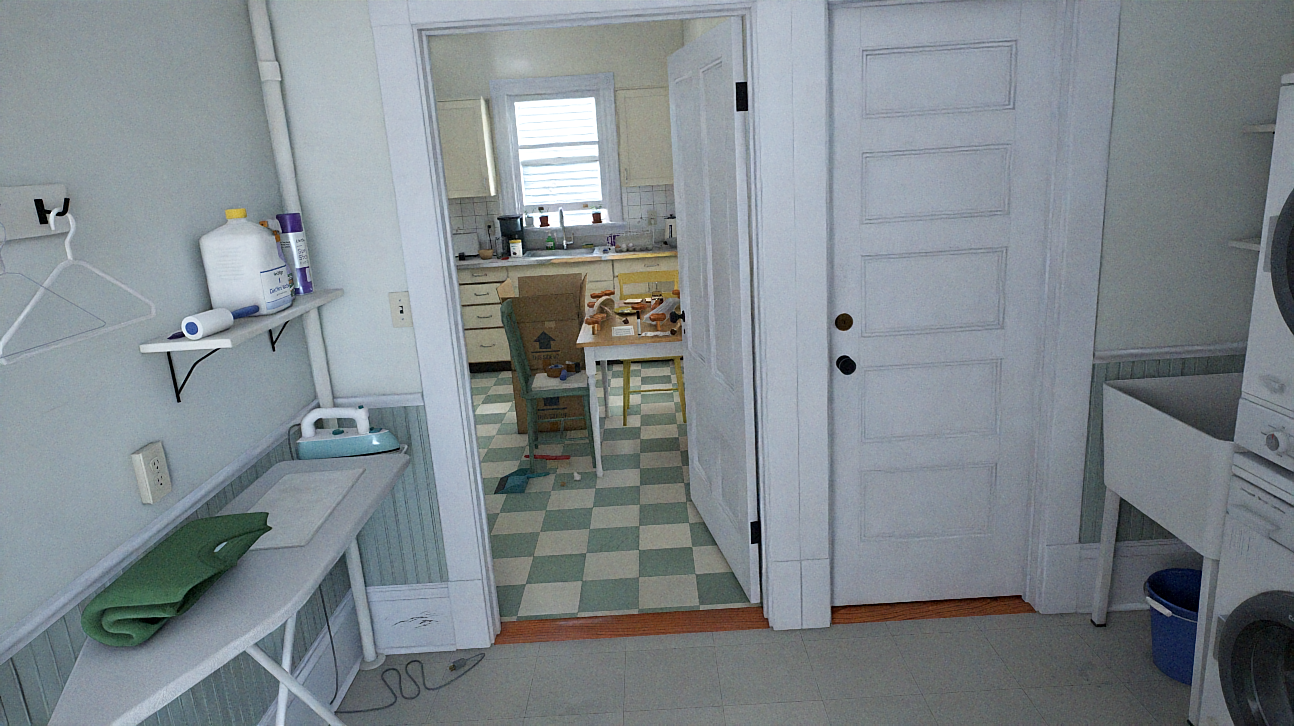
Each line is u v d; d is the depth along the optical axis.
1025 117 2.473
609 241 6.752
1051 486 2.672
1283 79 1.666
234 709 1.994
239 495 2.006
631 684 2.557
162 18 1.881
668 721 2.380
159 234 1.817
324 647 2.496
